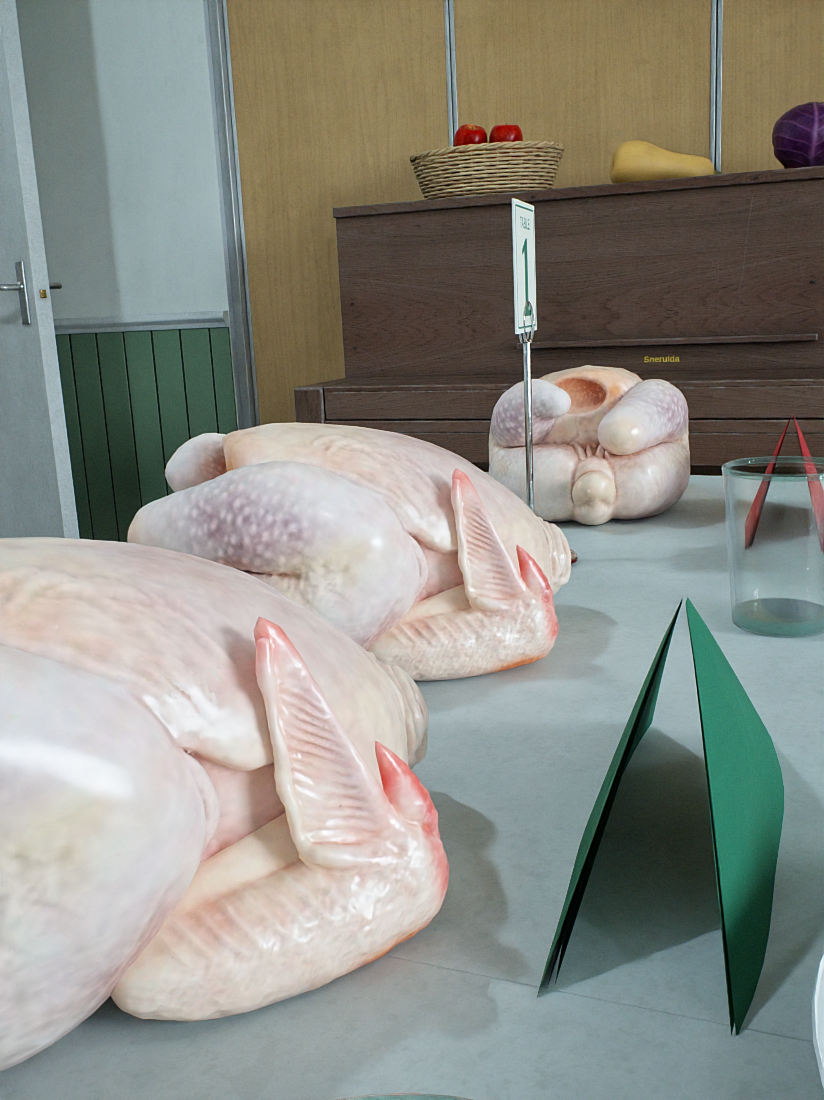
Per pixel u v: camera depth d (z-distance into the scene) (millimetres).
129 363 3126
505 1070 280
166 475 612
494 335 2319
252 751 308
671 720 504
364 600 540
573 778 448
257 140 2868
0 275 2697
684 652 597
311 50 2754
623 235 2168
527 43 2547
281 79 2803
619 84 2490
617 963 323
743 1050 283
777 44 2346
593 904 355
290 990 304
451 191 2348
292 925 302
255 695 312
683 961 322
